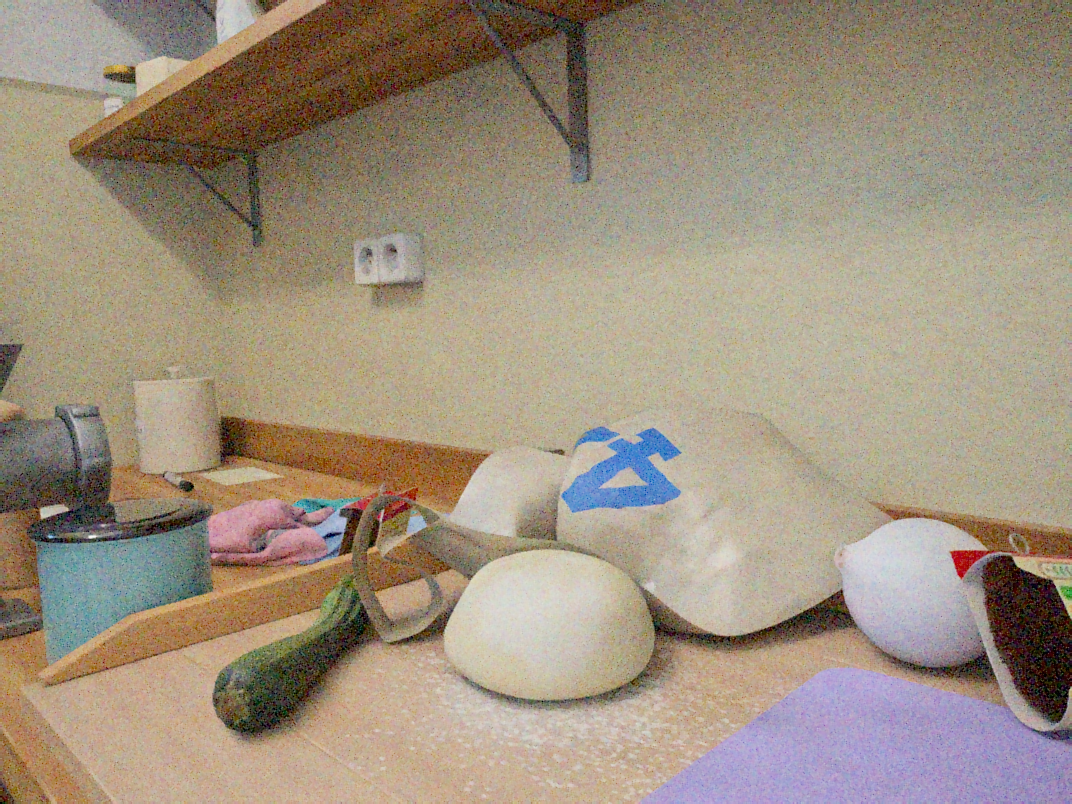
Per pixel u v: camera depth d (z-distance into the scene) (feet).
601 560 1.682
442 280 3.563
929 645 1.511
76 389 4.675
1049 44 1.879
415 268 3.605
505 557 1.686
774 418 2.472
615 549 1.946
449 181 3.467
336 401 4.297
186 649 1.836
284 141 4.436
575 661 1.462
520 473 2.116
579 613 1.485
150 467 4.507
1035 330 1.953
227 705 1.385
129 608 1.842
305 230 4.363
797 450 2.121
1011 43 1.934
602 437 2.107
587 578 1.558
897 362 2.193
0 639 2.097
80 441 2.186
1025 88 1.922
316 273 4.323
